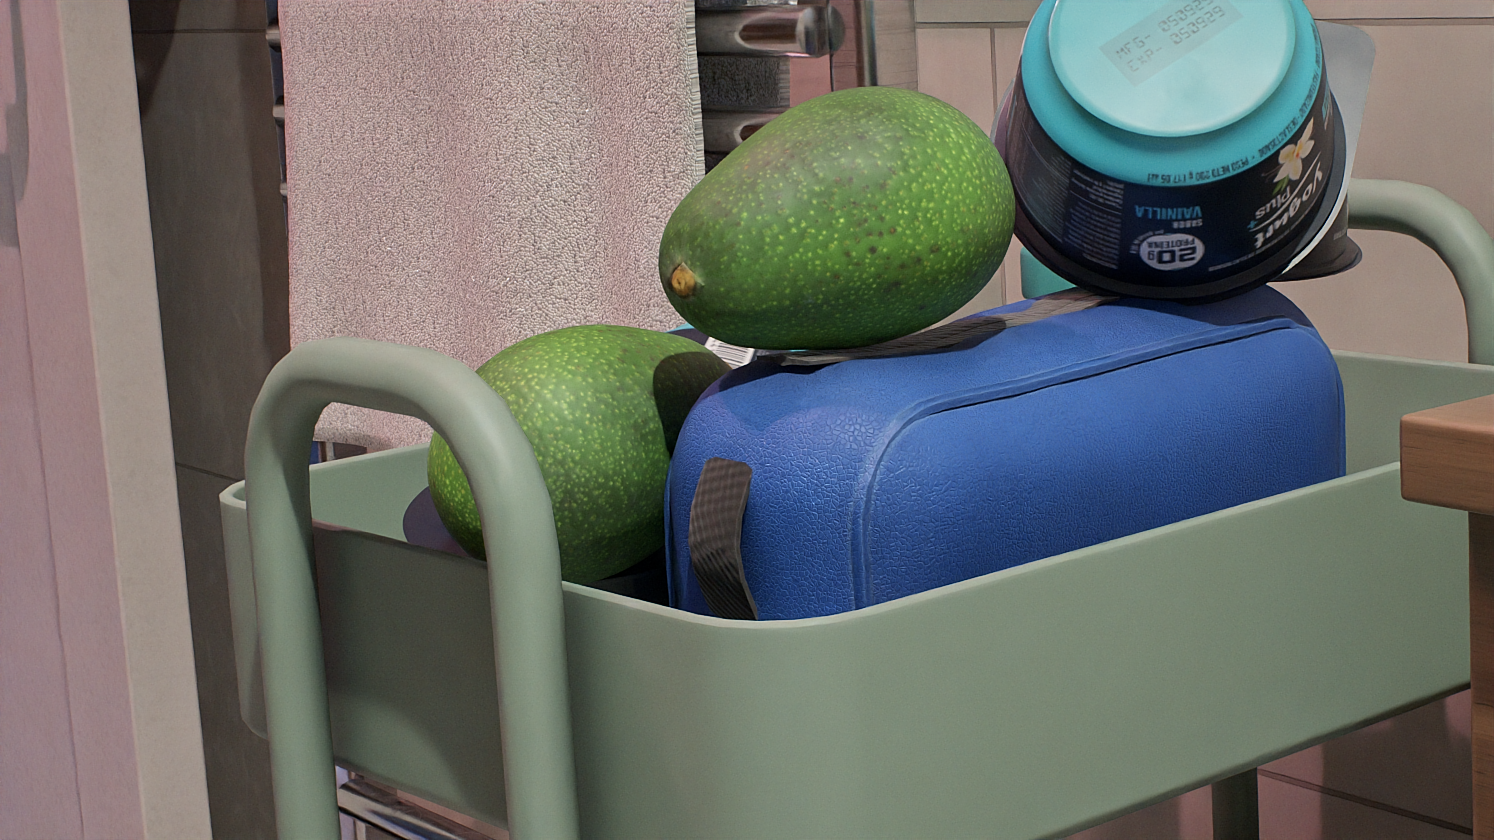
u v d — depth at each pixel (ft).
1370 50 2.663
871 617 2.110
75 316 5.363
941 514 2.260
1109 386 2.417
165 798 5.503
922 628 2.146
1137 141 2.432
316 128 4.640
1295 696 2.452
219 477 6.105
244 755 6.231
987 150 2.355
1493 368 2.977
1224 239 2.509
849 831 2.124
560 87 4.041
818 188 2.279
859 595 2.251
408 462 2.902
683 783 2.164
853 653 2.105
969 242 2.321
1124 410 2.414
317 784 2.544
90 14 5.226
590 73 3.978
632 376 2.417
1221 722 2.390
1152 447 2.428
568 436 2.372
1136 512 2.415
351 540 2.505
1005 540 2.311
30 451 5.809
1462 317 3.236
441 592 2.399
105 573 5.444
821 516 2.246
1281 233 2.542
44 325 5.516
